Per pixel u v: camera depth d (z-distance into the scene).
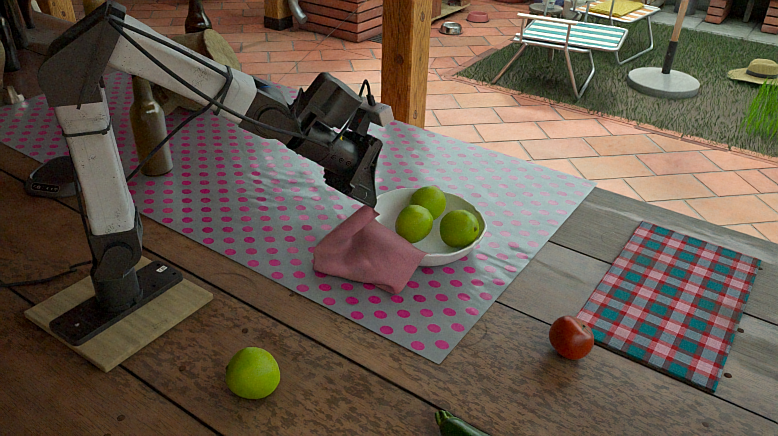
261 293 1.049
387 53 2.634
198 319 0.993
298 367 0.914
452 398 0.874
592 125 3.597
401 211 1.143
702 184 3.060
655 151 3.340
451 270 1.114
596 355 0.952
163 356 0.924
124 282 0.956
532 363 0.934
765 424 0.852
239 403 0.856
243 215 1.243
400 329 0.984
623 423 0.846
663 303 1.051
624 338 0.977
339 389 0.882
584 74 4.302
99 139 0.835
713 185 3.048
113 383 0.879
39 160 1.406
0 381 0.876
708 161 3.262
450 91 3.968
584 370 0.925
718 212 2.841
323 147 0.935
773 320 1.031
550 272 1.122
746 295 1.075
